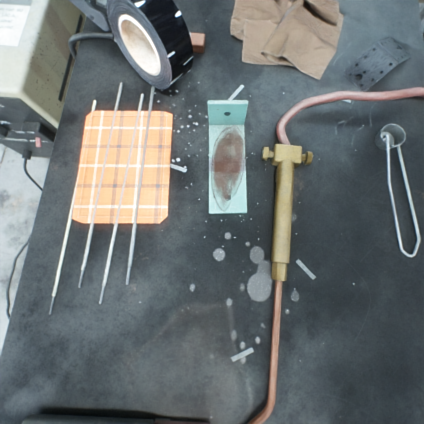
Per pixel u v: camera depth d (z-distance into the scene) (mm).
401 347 344
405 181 391
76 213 381
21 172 1261
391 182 400
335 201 392
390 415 325
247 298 358
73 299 356
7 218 1206
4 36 694
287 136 418
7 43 689
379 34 468
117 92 435
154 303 355
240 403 327
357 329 349
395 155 411
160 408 325
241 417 324
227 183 391
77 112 426
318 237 379
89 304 354
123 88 437
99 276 363
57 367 336
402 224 384
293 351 342
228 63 451
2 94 674
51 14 751
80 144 412
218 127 414
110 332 346
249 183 398
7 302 1109
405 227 383
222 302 356
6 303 1116
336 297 359
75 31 870
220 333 347
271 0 455
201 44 439
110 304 355
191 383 332
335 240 378
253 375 335
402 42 464
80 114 425
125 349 341
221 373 335
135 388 330
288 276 365
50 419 304
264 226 382
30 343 342
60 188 394
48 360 337
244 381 333
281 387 332
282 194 366
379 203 392
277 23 451
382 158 410
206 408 326
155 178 395
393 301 358
